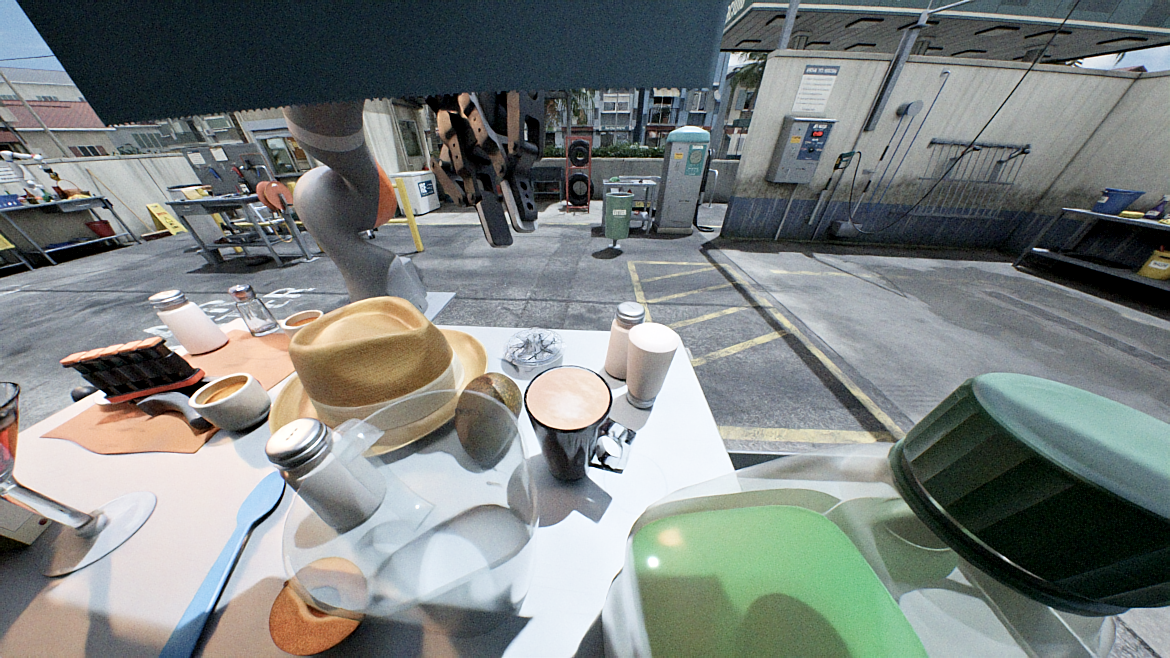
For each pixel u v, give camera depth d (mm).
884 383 1656
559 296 2667
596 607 200
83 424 329
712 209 6410
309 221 656
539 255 3672
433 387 342
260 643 179
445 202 7501
